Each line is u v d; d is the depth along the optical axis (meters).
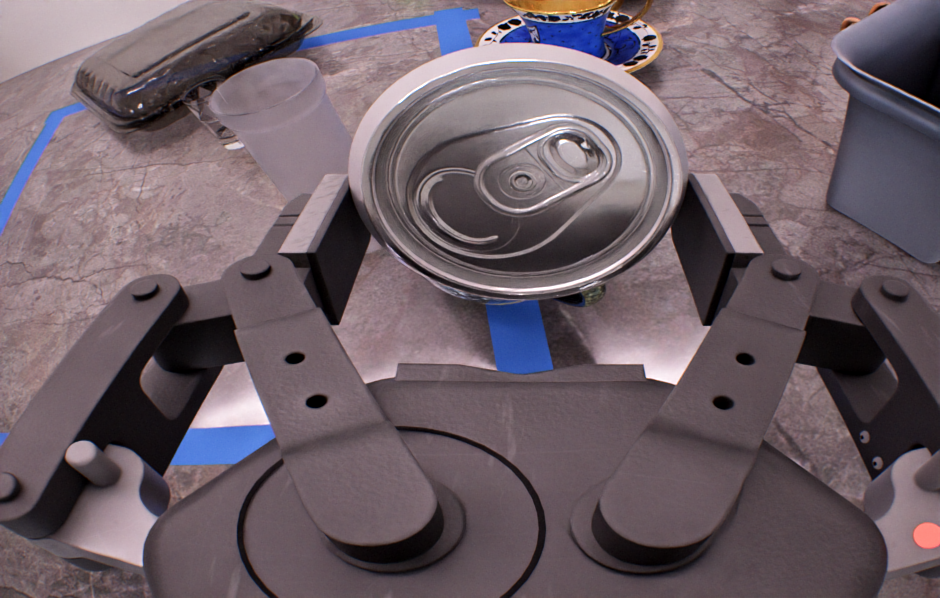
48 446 0.067
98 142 0.517
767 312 0.086
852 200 0.318
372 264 0.369
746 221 0.117
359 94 0.478
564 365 0.312
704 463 0.057
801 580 0.051
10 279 0.424
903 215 0.292
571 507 0.062
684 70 0.441
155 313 0.091
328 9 0.596
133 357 0.083
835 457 0.258
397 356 0.330
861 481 0.248
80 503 0.067
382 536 0.051
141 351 0.085
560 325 0.326
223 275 0.099
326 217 0.115
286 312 0.090
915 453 0.070
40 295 0.405
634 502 0.054
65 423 0.071
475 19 0.529
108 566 0.072
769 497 0.061
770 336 0.076
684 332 0.313
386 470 0.058
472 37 0.508
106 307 0.092
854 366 0.096
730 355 0.073
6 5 0.581
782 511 0.059
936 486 0.063
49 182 0.495
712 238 0.109
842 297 0.096
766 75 0.427
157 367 0.105
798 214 0.345
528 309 0.335
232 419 0.320
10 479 0.060
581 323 0.325
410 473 0.058
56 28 0.648
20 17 0.609
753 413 0.065
